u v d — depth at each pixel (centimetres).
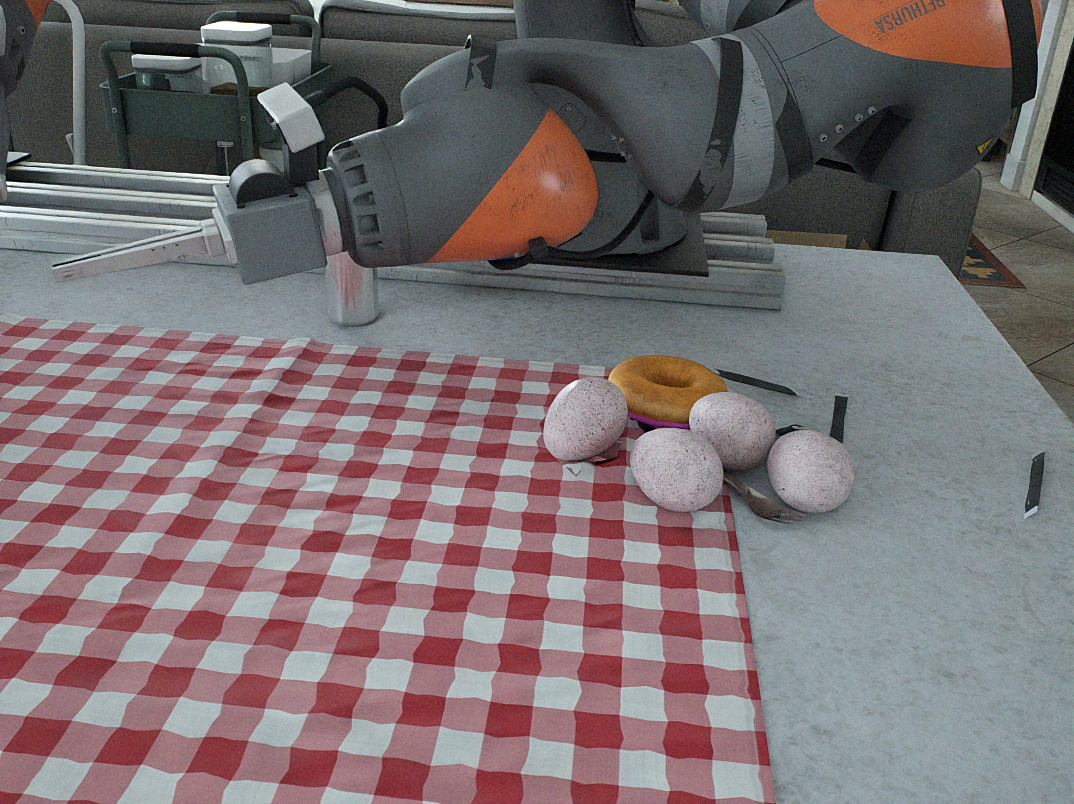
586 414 76.5
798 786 51.2
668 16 231.3
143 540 67.1
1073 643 62.2
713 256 120.1
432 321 103.9
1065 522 74.7
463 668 57.7
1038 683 58.8
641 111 76.7
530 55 75.3
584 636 60.7
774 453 74.0
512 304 109.2
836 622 63.0
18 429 80.0
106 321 100.2
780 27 77.8
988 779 52.1
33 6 75.5
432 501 73.3
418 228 73.7
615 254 110.8
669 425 82.4
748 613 63.5
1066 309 322.3
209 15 235.8
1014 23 75.8
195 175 135.5
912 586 66.8
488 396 88.9
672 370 88.3
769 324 107.4
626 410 78.9
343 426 82.8
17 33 73.3
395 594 63.5
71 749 51.1
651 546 69.4
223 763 50.7
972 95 79.0
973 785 51.7
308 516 70.8
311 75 202.9
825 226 241.5
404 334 100.6
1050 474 81.1
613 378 85.5
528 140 73.8
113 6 237.3
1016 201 442.1
